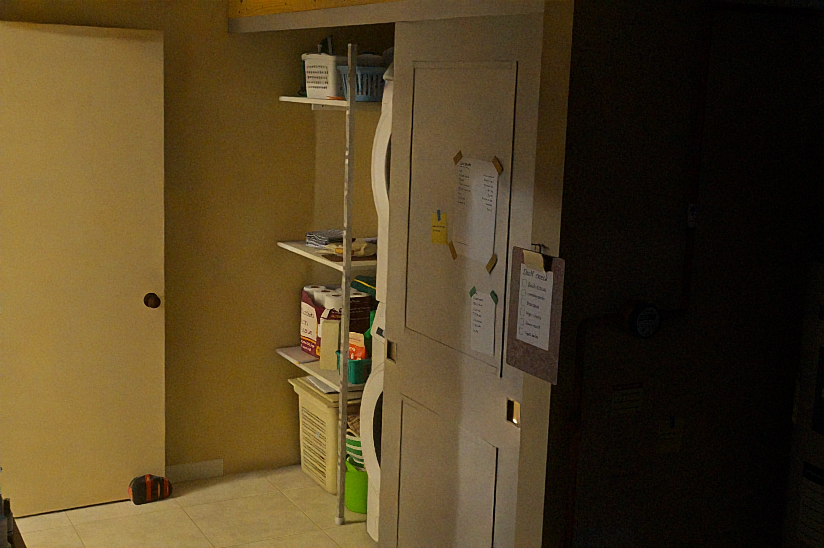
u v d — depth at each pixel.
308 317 4.913
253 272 4.934
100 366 4.523
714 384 2.966
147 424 4.669
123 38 4.346
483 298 2.976
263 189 4.890
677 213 2.798
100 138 4.366
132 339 4.572
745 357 3.007
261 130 4.839
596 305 2.719
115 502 4.668
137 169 4.462
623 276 2.746
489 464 2.996
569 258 2.653
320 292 4.870
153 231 4.539
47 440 4.464
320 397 4.785
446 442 3.201
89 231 4.406
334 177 5.050
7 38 4.131
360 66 4.236
